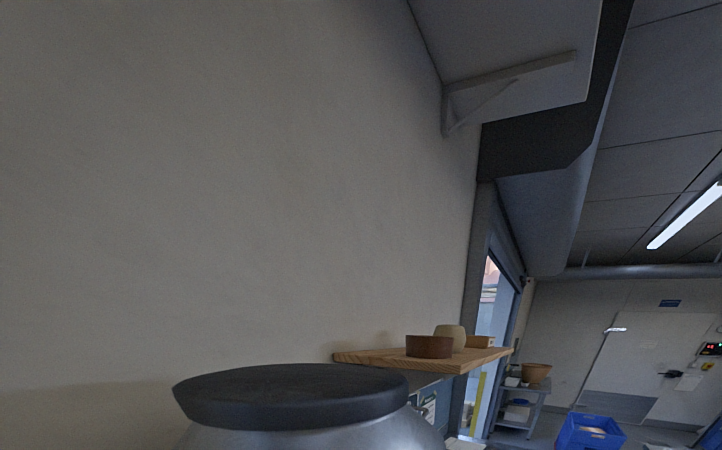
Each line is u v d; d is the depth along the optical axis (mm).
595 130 664
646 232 2176
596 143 880
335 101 348
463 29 431
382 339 613
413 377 539
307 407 149
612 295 3153
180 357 281
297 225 352
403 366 437
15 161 172
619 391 3660
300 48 295
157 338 260
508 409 3277
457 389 1266
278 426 151
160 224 239
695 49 805
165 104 221
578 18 408
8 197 173
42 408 211
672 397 3528
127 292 233
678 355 3187
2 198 172
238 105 262
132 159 214
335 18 318
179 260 258
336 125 359
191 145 241
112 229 215
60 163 186
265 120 286
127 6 191
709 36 769
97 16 182
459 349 590
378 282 538
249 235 305
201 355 298
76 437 232
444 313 903
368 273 504
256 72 267
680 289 2906
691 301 2928
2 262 178
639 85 928
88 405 233
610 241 2416
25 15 161
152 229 235
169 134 227
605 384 3676
